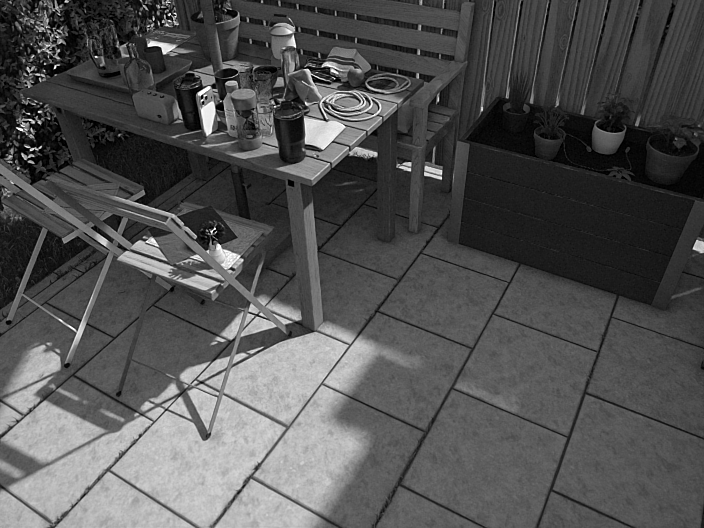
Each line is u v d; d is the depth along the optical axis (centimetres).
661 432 187.9
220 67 214.3
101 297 241.3
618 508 169.6
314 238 199.9
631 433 187.9
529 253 244.8
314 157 179.7
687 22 208.6
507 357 212.4
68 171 223.2
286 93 204.5
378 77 219.2
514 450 184.4
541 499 172.2
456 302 234.1
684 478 175.9
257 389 204.7
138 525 169.3
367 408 197.6
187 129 194.8
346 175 305.6
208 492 176.5
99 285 212.3
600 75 234.1
